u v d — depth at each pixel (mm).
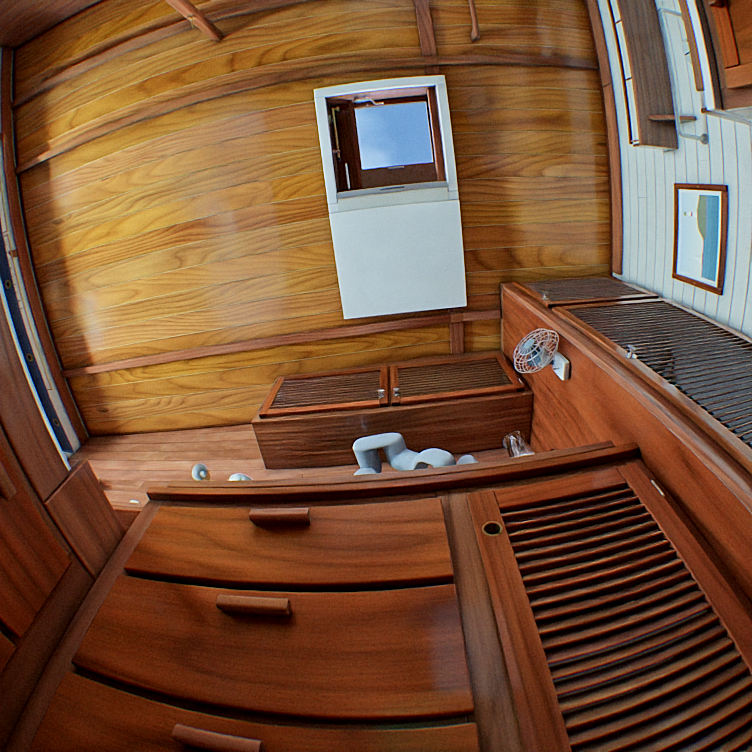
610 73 1363
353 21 1434
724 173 904
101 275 1772
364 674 421
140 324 1888
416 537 662
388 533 679
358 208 1734
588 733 284
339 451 1659
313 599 551
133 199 1653
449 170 1668
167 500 834
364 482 825
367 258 1814
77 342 1889
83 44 1287
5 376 468
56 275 1738
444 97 1541
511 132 1636
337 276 1884
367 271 1837
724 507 475
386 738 329
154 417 2091
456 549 645
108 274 1775
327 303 1928
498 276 1904
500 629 461
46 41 1221
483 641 464
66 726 270
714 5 356
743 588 388
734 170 853
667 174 1218
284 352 2003
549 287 1663
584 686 345
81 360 1930
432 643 458
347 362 2046
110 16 1252
